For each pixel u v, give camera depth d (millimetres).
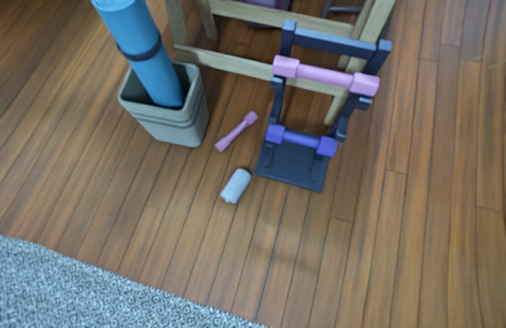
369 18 740
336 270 959
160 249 1000
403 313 907
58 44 1339
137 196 1070
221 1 1083
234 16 1129
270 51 1284
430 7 1346
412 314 905
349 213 1023
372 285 939
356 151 1105
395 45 1275
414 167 1075
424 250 971
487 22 1298
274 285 948
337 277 951
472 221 999
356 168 1081
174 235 1015
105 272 974
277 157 1085
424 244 978
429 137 1116
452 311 907
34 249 1008
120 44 667
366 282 942
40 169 1120
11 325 932
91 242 1016
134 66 739
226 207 1044
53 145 1155
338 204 1036
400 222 1006
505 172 1058
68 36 1354
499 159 1075
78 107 1214
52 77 1273
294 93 1206
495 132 1114
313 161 1075
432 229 994
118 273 976
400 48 1269
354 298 927
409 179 1060
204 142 1138
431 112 1154
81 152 1140
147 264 984
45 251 1004
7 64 1304
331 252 979
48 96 1239
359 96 580
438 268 950
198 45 1309
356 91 562
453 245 974
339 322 904
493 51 1244
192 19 1365
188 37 1327
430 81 1205
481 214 1007
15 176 1113
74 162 1126
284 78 612
